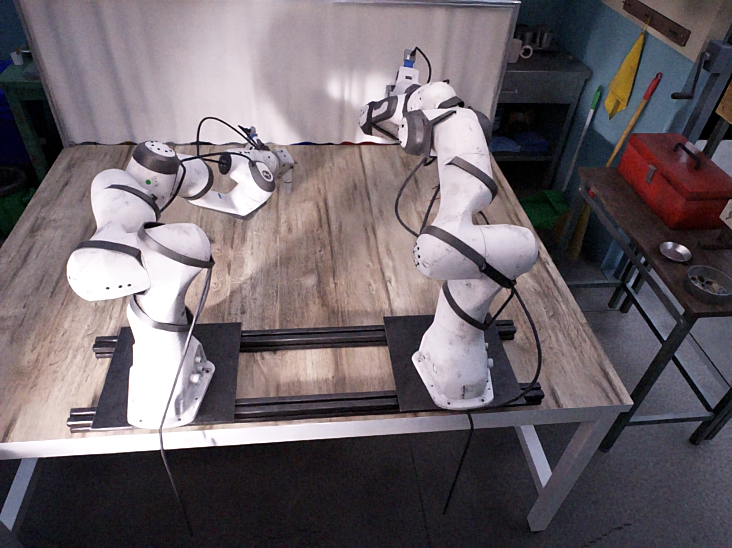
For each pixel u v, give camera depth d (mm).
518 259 1070
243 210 1624
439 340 1227
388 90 1713
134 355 1172
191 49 1907
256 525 1778
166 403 1125
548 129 3412
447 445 2042
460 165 1095
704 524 1869
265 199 1616
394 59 2012
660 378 2348
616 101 2609
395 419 1244
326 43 1949
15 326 1382
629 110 2587
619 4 2638
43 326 1387
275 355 1360
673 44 2276
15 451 1182
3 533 1470
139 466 1908
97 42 1868
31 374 1274
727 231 1722
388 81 2061
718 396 2292
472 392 1214
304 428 1227
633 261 1821
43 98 2454
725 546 1817
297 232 1746
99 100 1984
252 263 1619
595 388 1341
